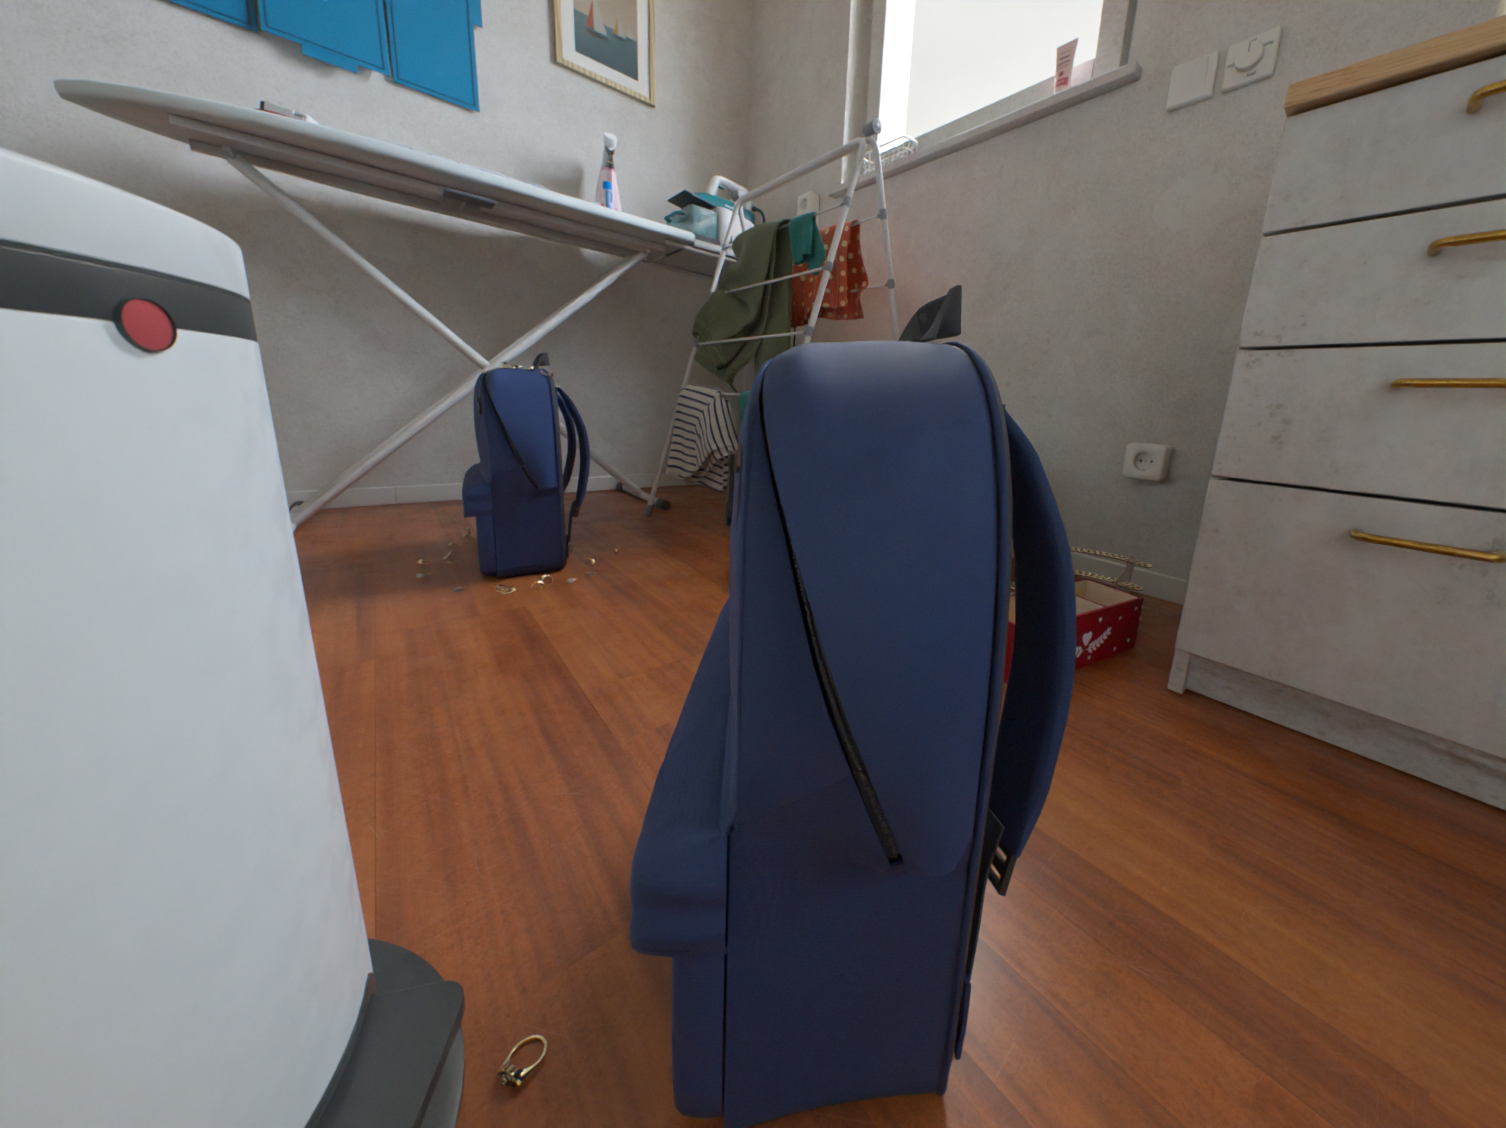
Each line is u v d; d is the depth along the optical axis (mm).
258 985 183
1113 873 419
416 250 1458
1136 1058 298
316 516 1341
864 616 183
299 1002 201
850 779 201
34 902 129
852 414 210
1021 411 1295
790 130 1866
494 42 1487
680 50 1831
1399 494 518
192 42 1143
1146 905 393
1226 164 948
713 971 219
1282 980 345
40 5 1017
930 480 205
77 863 135
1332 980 347
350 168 1130
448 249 1504
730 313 1483
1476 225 468
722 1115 264
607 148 1535
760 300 1383
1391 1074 297
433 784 470
